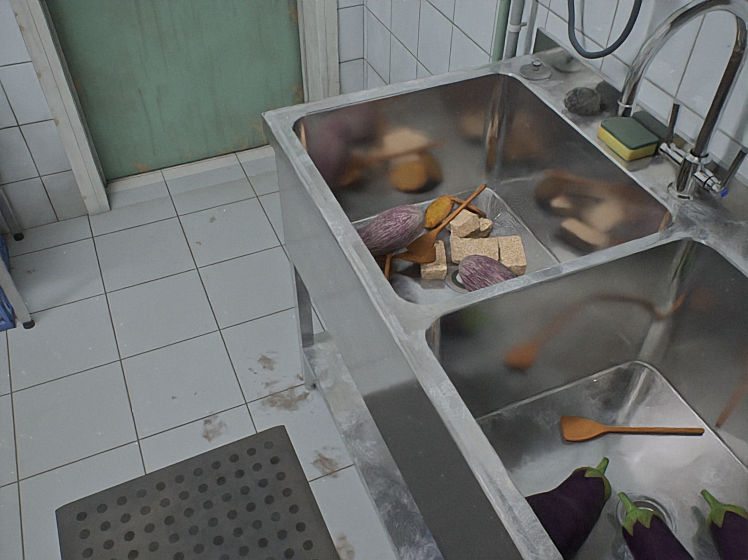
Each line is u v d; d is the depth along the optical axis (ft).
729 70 3.450
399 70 7.642
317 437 6.247
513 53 5.240
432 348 3.441
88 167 7.984
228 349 6.959
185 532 5.592
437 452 3.162
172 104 8.536
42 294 7.482
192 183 8.880
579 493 3.482
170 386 6.636
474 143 5.344
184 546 5.512
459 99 5.021
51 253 7.937
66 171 7.953
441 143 5.211
